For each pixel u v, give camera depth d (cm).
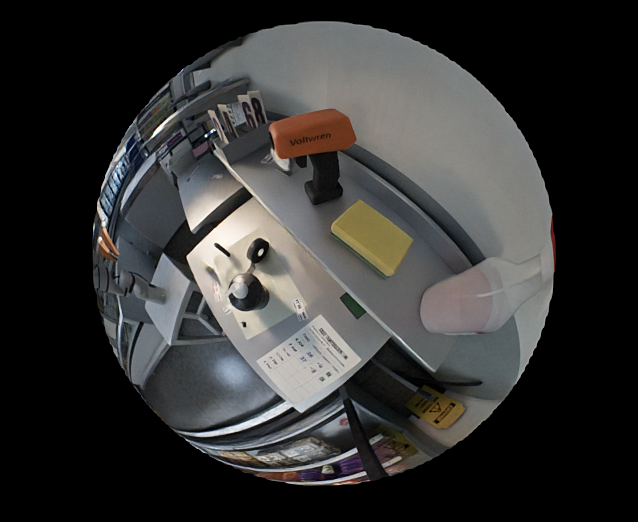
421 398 88.3
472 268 13.1
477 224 17.3
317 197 26.1
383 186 25.6
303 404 38.0
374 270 24.0
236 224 61.2
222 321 47.5
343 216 23.7
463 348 37.0
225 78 27.3
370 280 23.4
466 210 17.9
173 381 85.9
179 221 153.3
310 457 40.4
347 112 21.5
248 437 55.1
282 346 45.6
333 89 18.5
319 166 20.9
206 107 25.4
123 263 63.4
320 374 42.5
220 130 25.3
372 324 48.6
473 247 20.1
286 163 28.1
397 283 23.3
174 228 150.7
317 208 27.8
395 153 21.9
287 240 58.7
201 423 64.8
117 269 49.8
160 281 57.3
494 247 15.9
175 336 50.8
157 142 148.3
